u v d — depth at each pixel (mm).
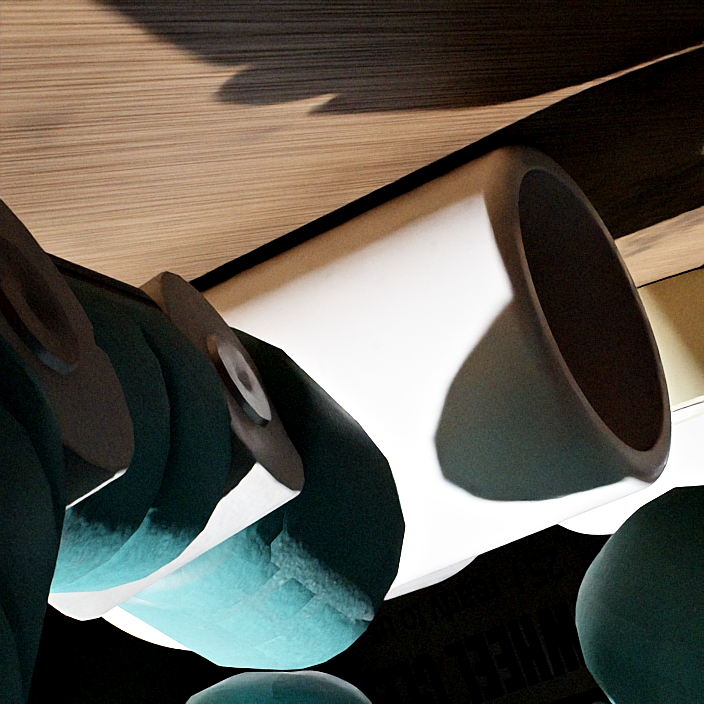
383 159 164
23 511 74
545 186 180
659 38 160
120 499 100
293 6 119
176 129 134
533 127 173
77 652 517
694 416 350
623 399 186
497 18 137
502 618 777
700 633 141
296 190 164
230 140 142
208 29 117
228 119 137
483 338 161
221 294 178
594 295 189
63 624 517
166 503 107
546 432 163
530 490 168
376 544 138
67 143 128
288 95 136
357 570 137
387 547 139
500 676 784
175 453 107
